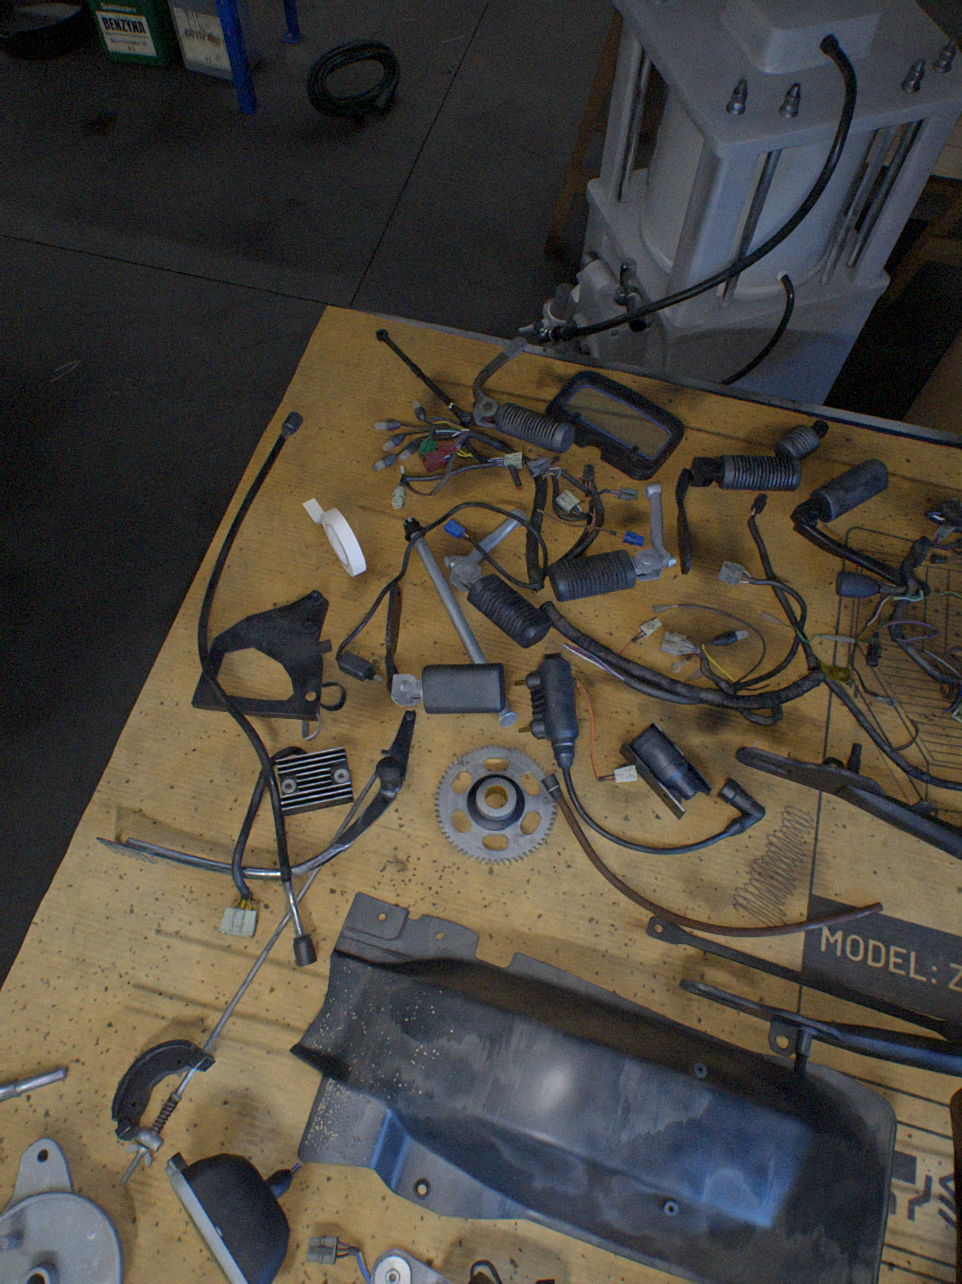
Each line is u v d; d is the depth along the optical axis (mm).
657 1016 867
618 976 886
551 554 1100
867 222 1588
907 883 930
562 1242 788
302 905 912
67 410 2118
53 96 2631
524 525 1085
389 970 854
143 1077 821
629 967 890
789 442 1139
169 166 2503
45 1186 777
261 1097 835
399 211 2435
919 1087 846
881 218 1526
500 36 2790
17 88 2646
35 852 1660
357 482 1144
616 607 1069
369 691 1017
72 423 2101
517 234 2401
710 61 1354
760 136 1277
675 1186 728
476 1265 770
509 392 1213
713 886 926
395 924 902
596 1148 732
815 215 1498
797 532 1104
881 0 1328
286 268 2334
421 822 951
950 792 974
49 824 1684
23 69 2686
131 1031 858
